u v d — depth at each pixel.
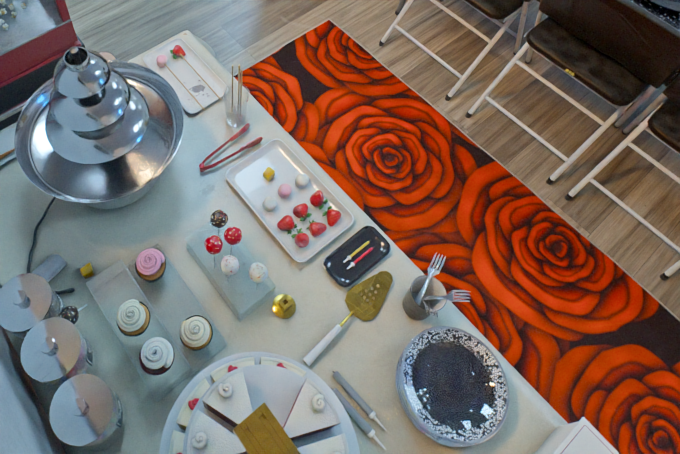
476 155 2.189
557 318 1.822
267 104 2.354
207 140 1.376
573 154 2.048
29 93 1.536
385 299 1.142
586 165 2.167
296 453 0.663
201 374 0.984
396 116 2.309
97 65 1.018
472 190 2.104
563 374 1.720
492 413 0.971
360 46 2.536
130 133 1.115
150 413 1.025
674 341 1.764
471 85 2.408
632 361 1.736
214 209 1.266
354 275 1.168
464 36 2.578
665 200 2.072
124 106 1.078
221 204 1.273
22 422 0.883
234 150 1.358
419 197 2.090
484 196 2.088
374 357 1.077
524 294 1.871
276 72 2.456
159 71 1.505
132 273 1.181
